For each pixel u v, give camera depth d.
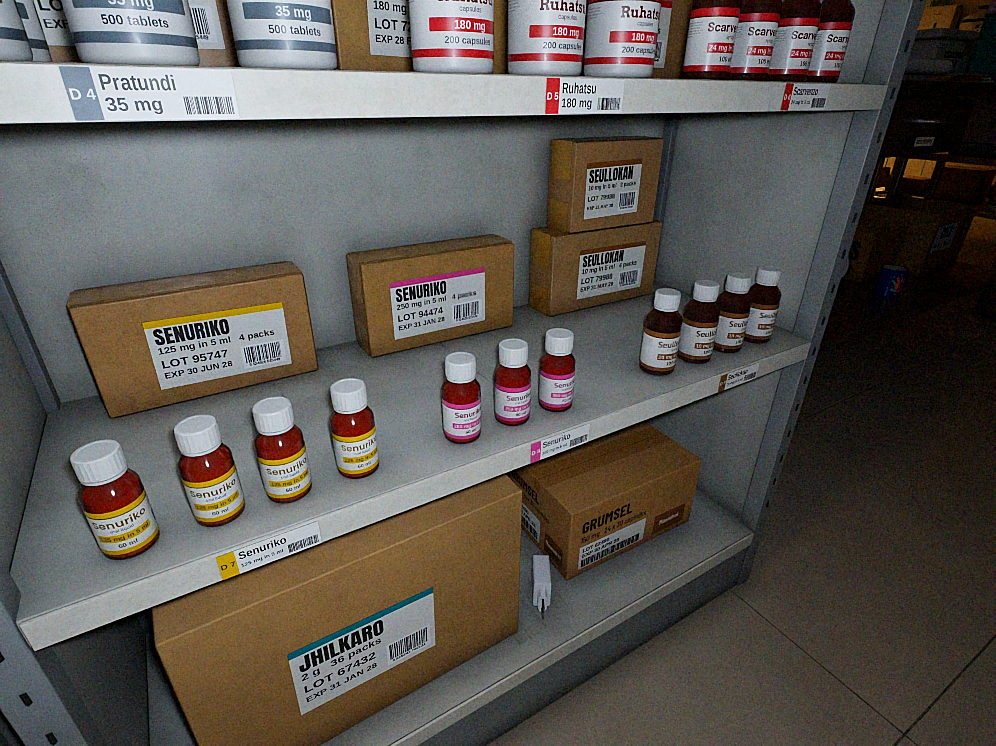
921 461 1.412
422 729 0.677
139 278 0.627
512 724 0.805
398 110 0.368
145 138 0.579
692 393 0.694
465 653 0.745
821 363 1.920
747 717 0.829
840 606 1.010
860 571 1.085
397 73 0.358
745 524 0.997
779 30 0.599
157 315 0.586
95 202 0.578
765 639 0.948
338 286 0.754
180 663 0.503
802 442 1.484
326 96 0.341
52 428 0.586
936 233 2.099
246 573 0.555
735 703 0.848
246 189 0.648
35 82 0.271
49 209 0.561
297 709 0.611
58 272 0.585
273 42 0.344
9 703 0.392
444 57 0.407
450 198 0.789
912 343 2.081
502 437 0.578
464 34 0.401
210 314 0.613
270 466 0.462
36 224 0.560
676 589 0.917
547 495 0.871
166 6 0.312
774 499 1.275
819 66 0.637
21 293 0.576
